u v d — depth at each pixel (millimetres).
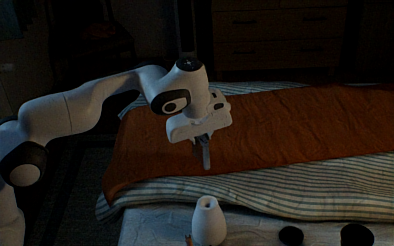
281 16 3154
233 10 3131
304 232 1594
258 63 3380
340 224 1613
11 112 2541
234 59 3361
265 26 3200
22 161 1052
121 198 1724
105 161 2806
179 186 1671
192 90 1225
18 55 2877
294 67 3397
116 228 2374
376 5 3122
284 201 1627
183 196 1671
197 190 1648
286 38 3255
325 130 1926
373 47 3325
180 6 3305
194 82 1209
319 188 1652
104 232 2356
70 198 2566
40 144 1103
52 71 3449
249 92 2191
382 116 1985
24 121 1073
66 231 2374
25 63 2976
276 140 1889
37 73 3166
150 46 3815
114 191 1728
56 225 2410
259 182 1705
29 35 3054
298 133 1919
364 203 1562
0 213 1163
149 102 1213
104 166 2769
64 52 3730
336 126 1944
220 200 1639
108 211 1781
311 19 3126
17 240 1267
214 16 3159
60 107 1090
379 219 1561
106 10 3626
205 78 1229
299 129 1940
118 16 3656
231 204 1718
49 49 3404
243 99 2139
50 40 3430
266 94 2159
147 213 1704
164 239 1602
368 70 3449
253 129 1957
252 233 1604
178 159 1822
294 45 3287
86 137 3010
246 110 2071
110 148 2905
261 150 1843
